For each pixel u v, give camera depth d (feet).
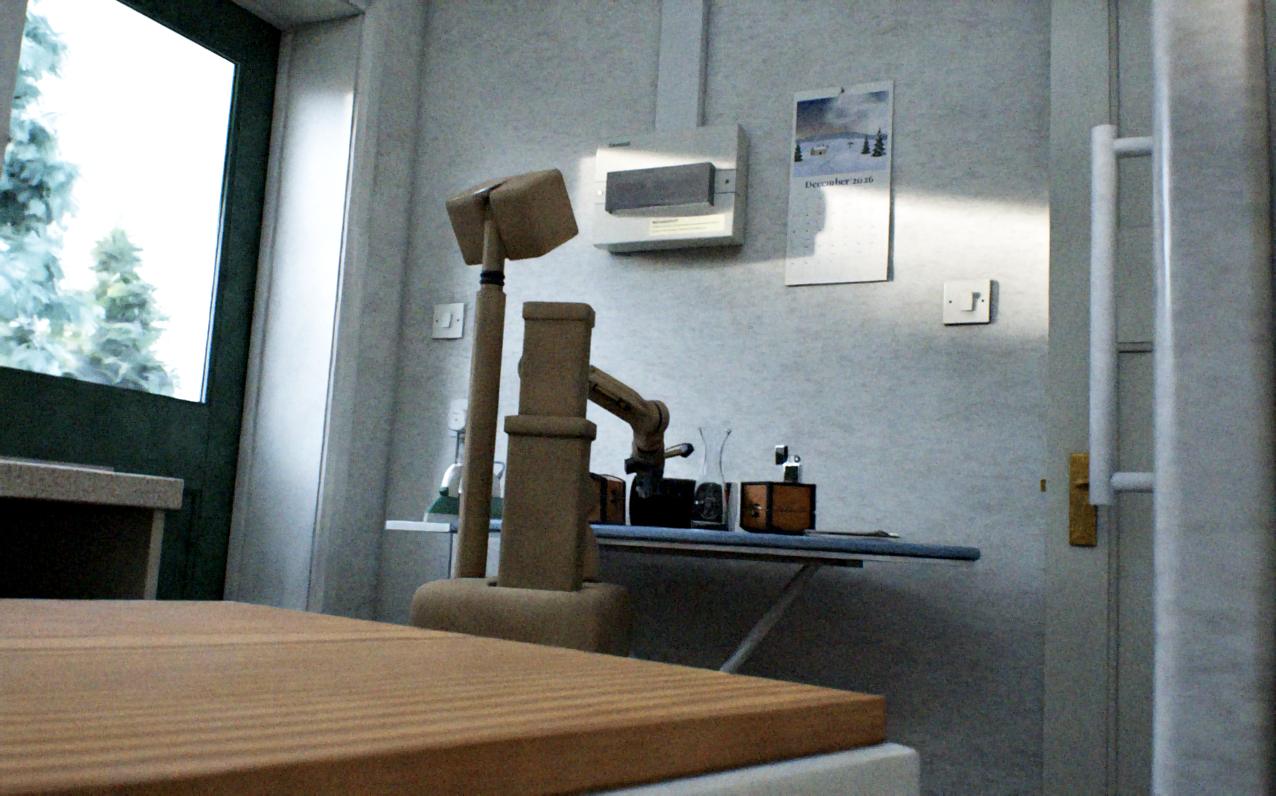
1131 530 6.411
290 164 9.003
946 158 7.629
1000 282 7.367
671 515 7.344
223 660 1.833
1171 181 1.824
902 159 7.755
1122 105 6.751
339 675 1.731
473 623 5.597
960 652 7.155
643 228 8.195
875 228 7.746
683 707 1.609
